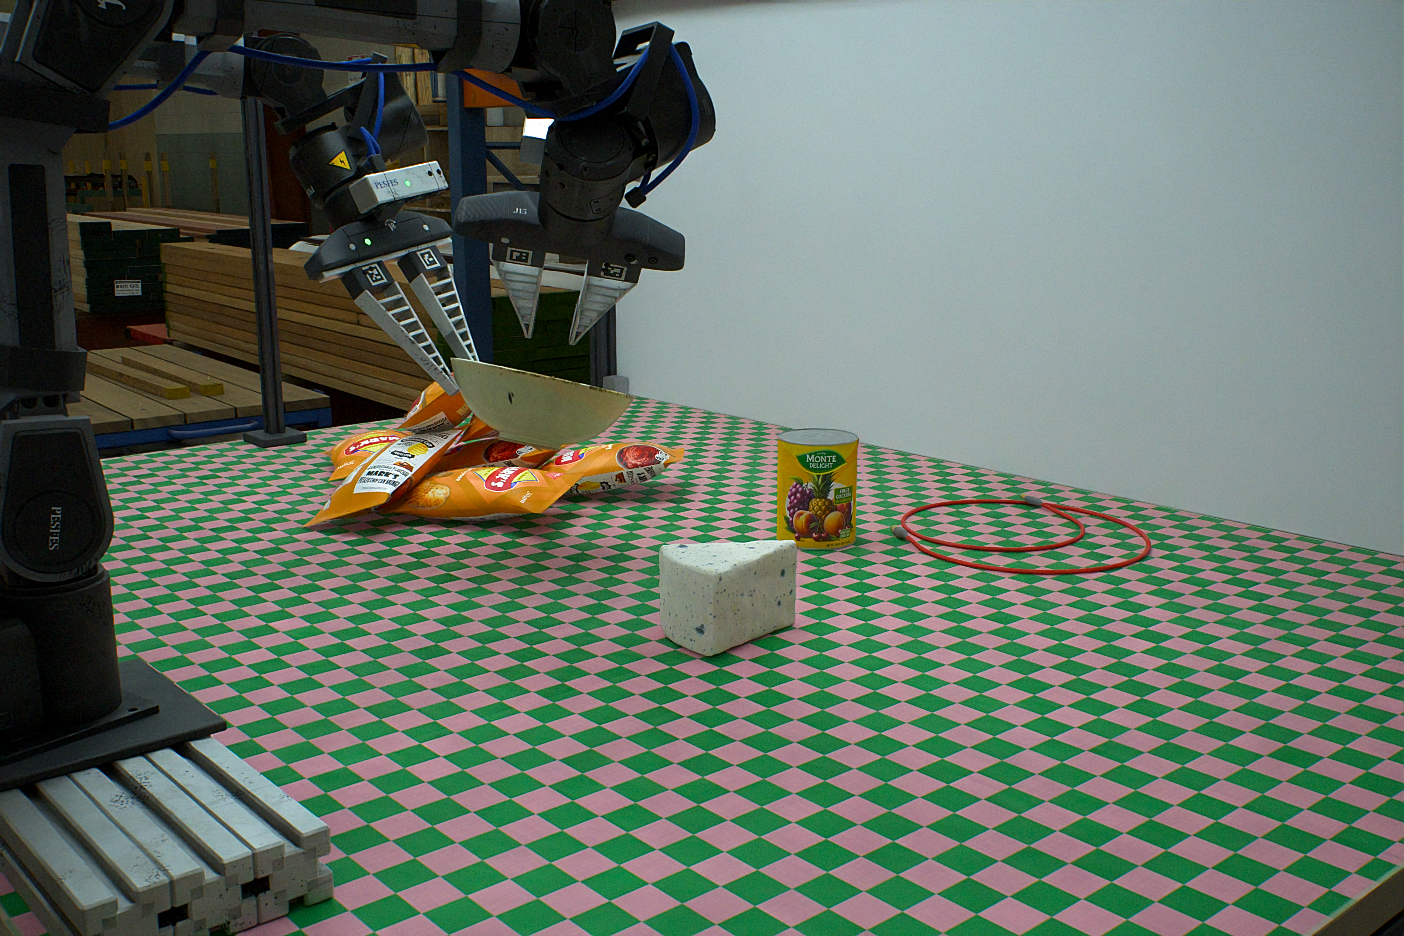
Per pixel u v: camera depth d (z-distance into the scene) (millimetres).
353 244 1200
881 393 1764
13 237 740
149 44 744
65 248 761
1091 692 983
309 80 1193
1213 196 1393
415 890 722
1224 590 1207
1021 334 1591
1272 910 703
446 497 1399
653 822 794
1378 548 1322
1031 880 732
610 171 926
